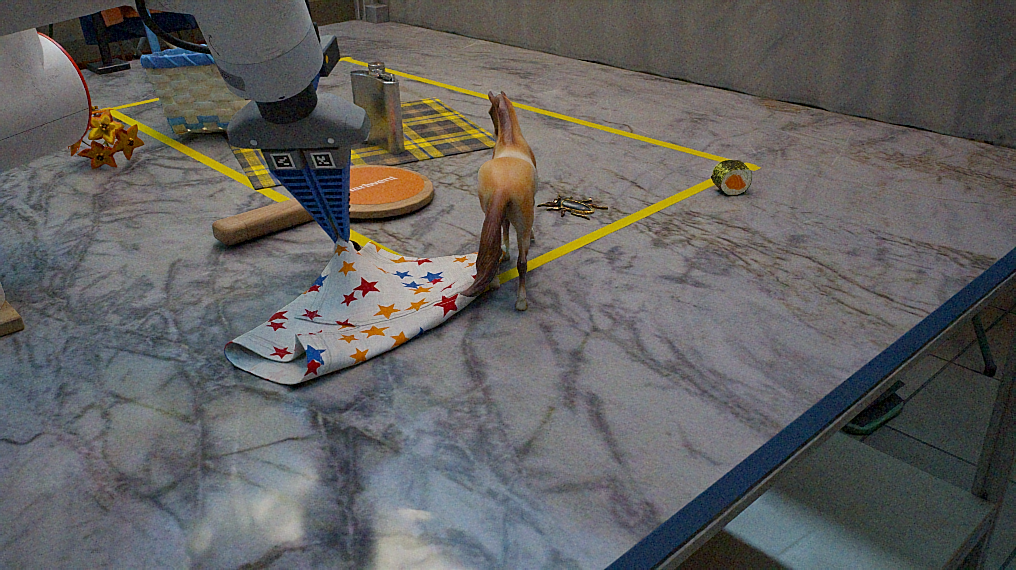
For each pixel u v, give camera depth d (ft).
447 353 2.388
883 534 3.987
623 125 4.152
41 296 2.758
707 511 1.912
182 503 1.879
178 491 1.914
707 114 4.269
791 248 2.909
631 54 5.039
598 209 3.252
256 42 2.064
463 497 1.871
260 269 2.884
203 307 2.662
